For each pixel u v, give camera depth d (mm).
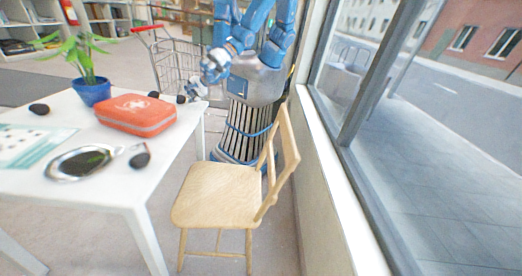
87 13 3835
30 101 2003
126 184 526
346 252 649
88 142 639
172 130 767
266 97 1155
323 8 1711
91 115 768
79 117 745
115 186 516
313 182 1071
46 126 667
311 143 1212
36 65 2787
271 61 1043
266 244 1151
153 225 1142
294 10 857
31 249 954
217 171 1002
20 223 1043
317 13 1734
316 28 1803
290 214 1350
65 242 1001
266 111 1324
